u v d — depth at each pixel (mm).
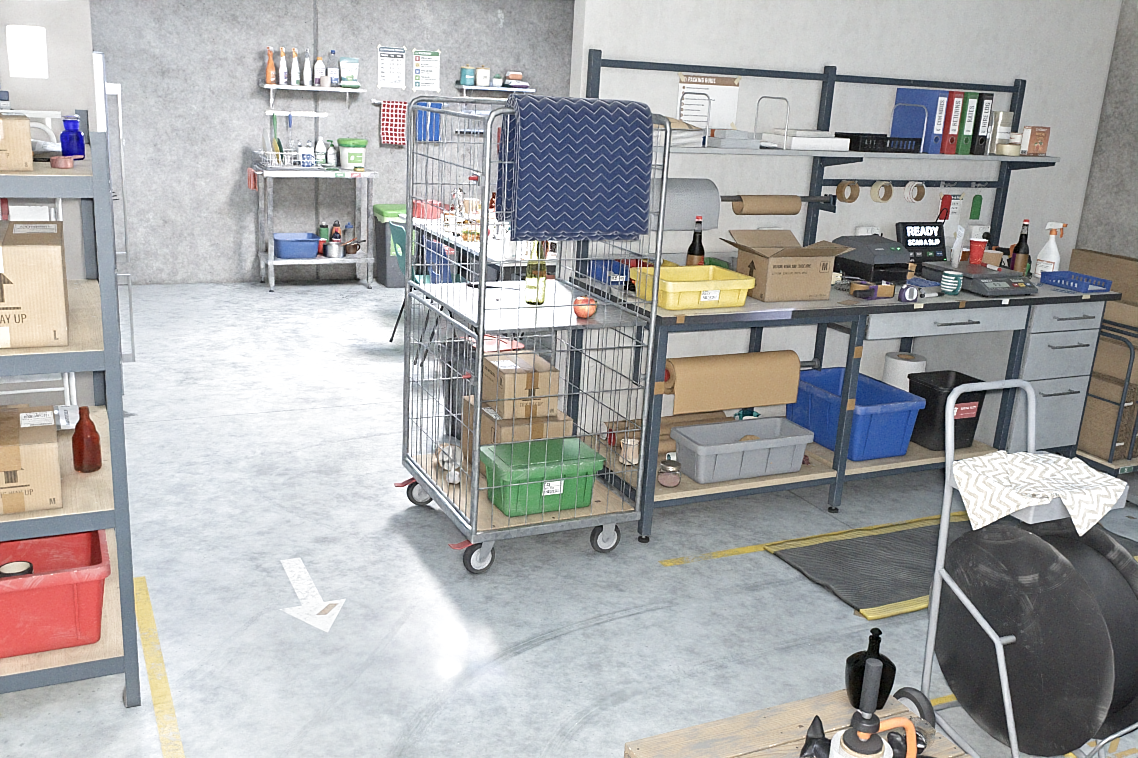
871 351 5303
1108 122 5497
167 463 4613
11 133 2467
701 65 4452
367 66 8302
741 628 3512
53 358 2573
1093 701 2518
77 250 4947
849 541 4200
